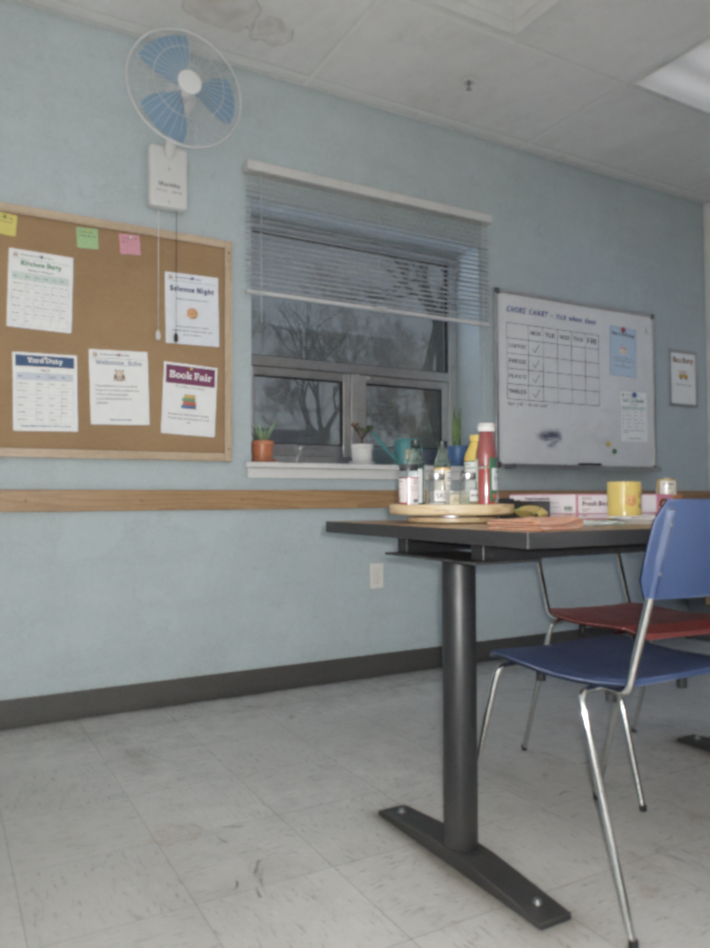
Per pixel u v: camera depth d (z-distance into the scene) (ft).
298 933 4.482
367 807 6.303
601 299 13.456
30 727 8.553
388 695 9.873
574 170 13.219
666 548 4.386
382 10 8.985
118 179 9.323
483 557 4.909
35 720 8.662
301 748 7.796
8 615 8.568
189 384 9.637
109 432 9.134
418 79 10.470
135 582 9.278
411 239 11.319
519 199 12.566
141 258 9.388
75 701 8.882
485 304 12.140
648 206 14.150
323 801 6.431
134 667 9.242
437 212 11.545
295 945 4.362
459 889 4.978
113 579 9.150
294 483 10.379
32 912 4.722
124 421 9.224
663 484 8.057
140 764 7.346
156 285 9.471
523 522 4.587
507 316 12.314
